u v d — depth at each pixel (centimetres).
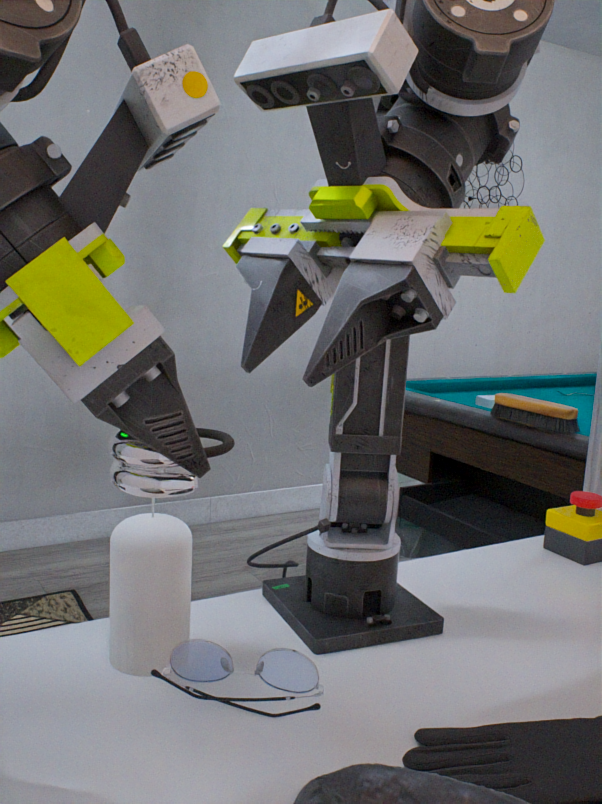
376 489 72.6
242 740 57.2
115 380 26.2
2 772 52.3
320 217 39.4
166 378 29.1
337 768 54.6
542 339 430.7
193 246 314.0
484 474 215.3
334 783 36.2
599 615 82.1
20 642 69.9
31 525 298.0
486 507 208.2
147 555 63.3
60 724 58.0
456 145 39.6
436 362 392.9
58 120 278.7
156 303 310.0
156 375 26.8
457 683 66.9
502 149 42.3
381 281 34.5
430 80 37.5
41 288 22.4
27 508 297.5
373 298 34.7
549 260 422.6
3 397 285.6
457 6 34.4
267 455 350.0
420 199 38.4
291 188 332.5
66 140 281.3
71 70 278.0
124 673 65.5
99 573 278.7
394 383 70.1
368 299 34.8
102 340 23.2
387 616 74.0
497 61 34.0
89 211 30.4
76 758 54.1
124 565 63.8
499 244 32.9
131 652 64.9
